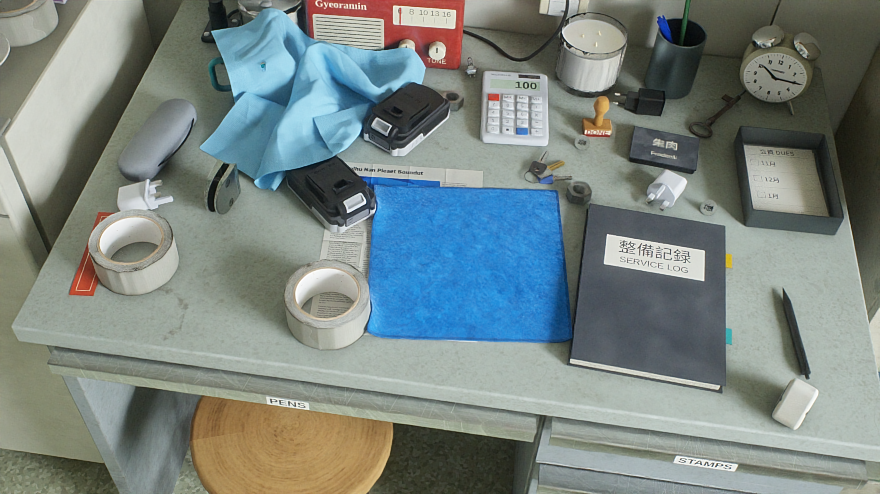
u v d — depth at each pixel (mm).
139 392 1535
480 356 1157
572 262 1259
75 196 1415
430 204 1312
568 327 1183
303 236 1270
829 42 1514
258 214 1292
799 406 1083
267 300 1199
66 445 1739
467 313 1195
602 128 1405
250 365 1149
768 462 1122
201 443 1377
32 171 1277
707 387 1137
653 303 1198
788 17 1490
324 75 1428
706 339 1165
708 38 1539
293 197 1314
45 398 1611
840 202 1300
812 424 1114
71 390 1322
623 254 1248
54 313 1174
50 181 1331
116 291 1192
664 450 1127
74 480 1803
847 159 1569
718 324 1181
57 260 1227
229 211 1293
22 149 1243
